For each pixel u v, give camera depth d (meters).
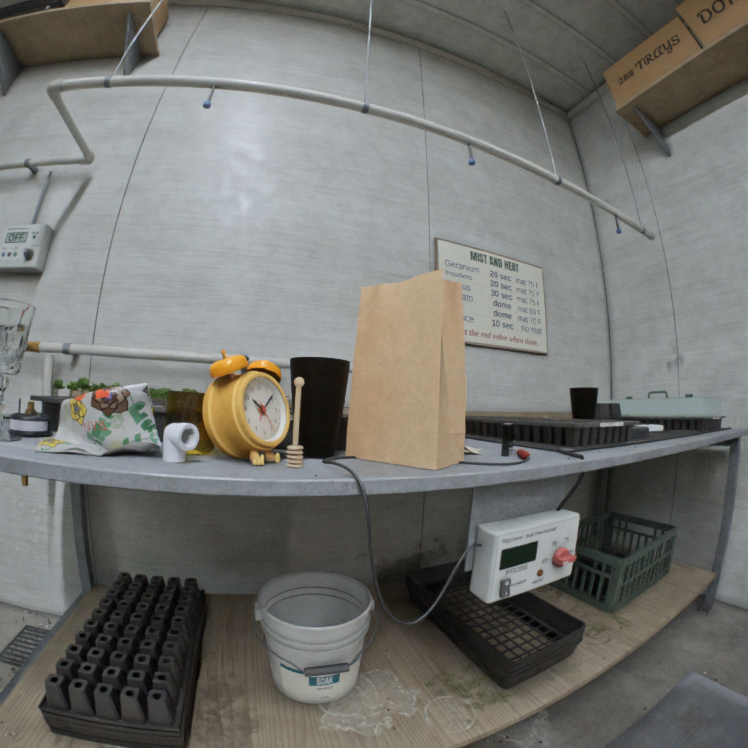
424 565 1.243
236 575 1.034
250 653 0.699
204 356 0.995
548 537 0.429
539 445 0.663
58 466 0.266
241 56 1.159
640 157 1.362
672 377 1.296
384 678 0.643
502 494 0.463
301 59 1.247
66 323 0.920
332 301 1.210
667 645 0.721
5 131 0.809
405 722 0.497
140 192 1.018
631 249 1.516
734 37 0.499
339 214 1.242
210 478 0.316
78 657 0.414
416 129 1.393
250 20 1.181
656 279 1.379
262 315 1.133
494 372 1.398
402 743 0.438
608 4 0.917
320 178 1.230
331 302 1.208
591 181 1.736
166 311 1.035
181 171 1.068
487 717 0.488
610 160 1.567
